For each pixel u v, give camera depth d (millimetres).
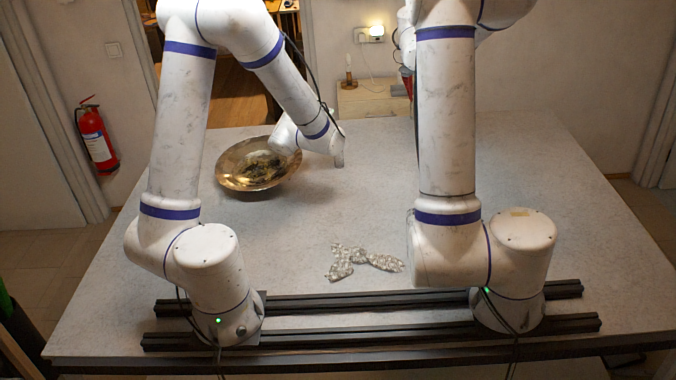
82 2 2408
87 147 2776
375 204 1712
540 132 2030
